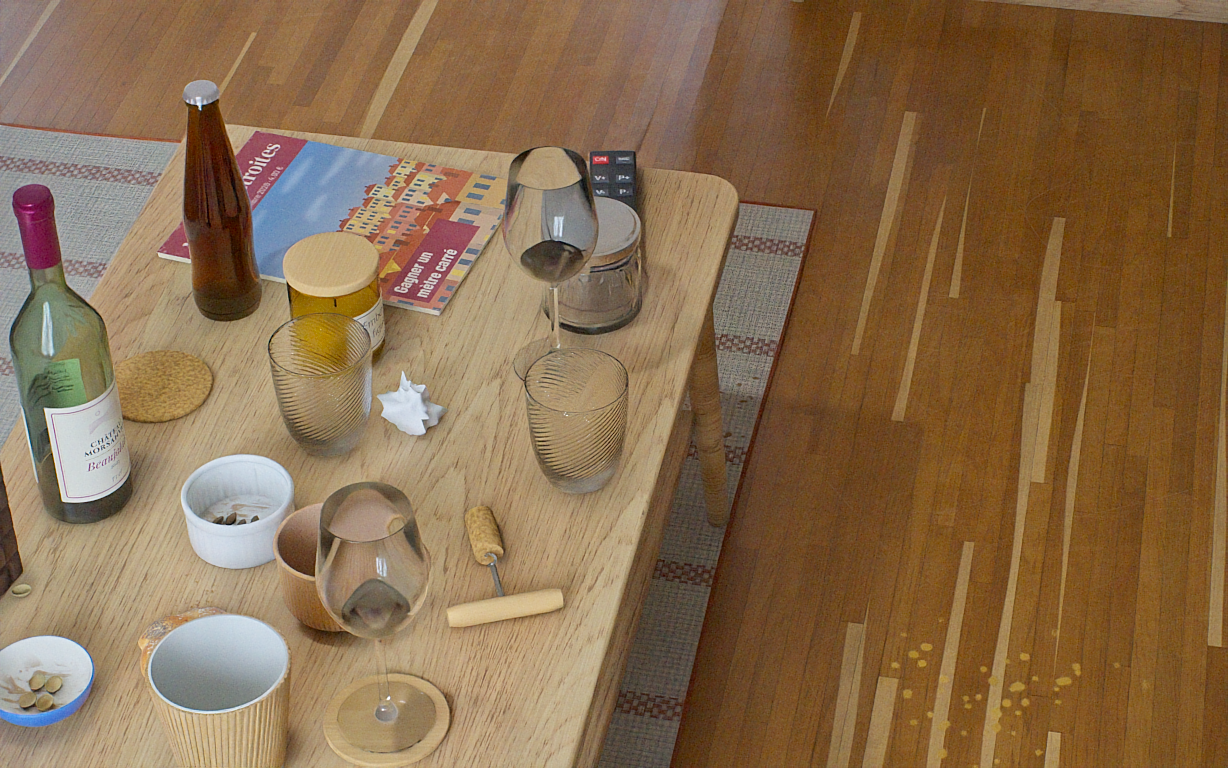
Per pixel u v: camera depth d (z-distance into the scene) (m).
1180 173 3.297
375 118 3.421
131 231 2.511
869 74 3.481
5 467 2.254
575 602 2.116
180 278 2.453
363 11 3.622
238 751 1.909
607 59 3.519
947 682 2.635
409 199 2.533
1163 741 2.570
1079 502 2.835
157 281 2.451
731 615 2.713
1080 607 2.713
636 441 2.266
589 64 3.511
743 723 2.597
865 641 2.681
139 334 2.390
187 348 2.374
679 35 3.562
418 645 2.082
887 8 3.605
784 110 3.419
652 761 2.557
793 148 3.353
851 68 3.493
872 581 2.748
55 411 2.117
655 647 2.674
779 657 2.666
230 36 3.579
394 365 2.350
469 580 2.138
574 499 2.210
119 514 2.206
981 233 3.208
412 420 2.266
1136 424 2.932
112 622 2.108
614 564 2.149
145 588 2.137
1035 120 3.392
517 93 3.460
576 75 3.491
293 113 3.433
